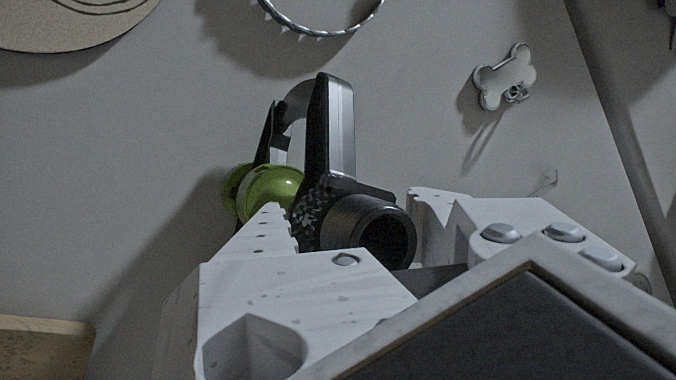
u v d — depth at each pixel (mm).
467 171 249
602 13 281
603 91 304
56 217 164
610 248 72
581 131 287
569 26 270
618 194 313
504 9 246
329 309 62
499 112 254
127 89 169
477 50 241
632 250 329
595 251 67
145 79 172
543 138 272
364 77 213
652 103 317
